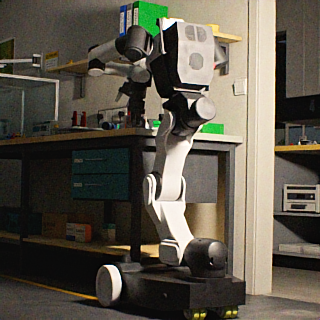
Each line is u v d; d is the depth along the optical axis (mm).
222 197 4351
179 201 3714
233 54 4326
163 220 3582
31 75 6339
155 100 4912
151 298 3309
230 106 4329
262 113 4156
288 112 1086
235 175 4271
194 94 3488
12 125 6588
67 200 5764
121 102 5228
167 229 3546
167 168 3602
